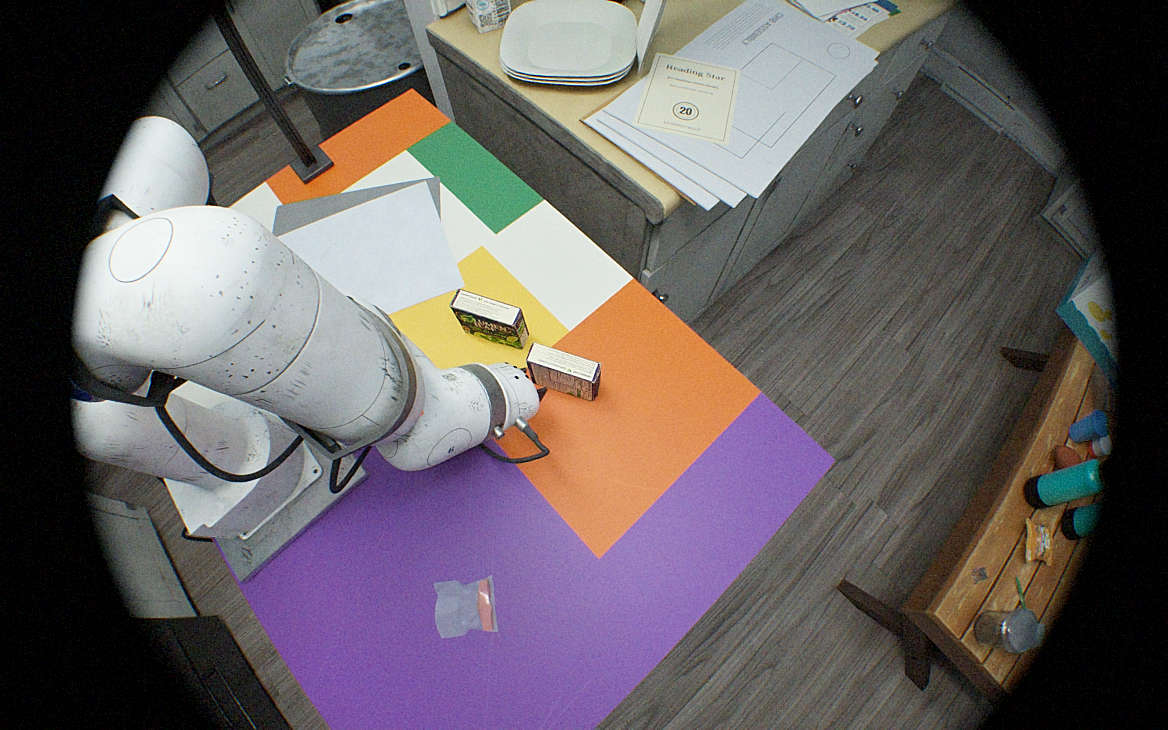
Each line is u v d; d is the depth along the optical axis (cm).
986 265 172.7
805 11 84.2
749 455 56.2
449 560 51.4
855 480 141.1
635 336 61.9
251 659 119.1
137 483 136.5
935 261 172.4
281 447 49.1
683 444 56.6
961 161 194.4
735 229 107.2
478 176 71.8
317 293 21.4
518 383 45.7
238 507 45.2
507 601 49.9
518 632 48.8
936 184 187.9
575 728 45.3
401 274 65.0
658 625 49.2
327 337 22.0
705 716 117.2
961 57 198.7
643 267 85.9
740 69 74.0
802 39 78.4
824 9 83.3
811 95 72.1
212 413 42.6
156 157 20.2
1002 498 92.9
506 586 50.5
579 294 64.2
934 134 200.3
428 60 96.3
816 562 132.2
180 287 15.4
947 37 197.1
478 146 74.3
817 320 161.6
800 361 155.8
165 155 20.8
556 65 73.3
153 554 114.0
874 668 120.9
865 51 78.2
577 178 79.2
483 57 76.8
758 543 52.4
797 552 133.3
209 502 44.6
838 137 115.3
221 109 178.9
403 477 54.7
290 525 51.1
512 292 64.2
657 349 61.2
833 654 122.7
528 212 69.3
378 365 26.3
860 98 91.5
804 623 126.0
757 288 166.1
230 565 49.2
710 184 64.3
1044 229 181.4
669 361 60.6
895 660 121.5
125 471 137.8
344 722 44.7
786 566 131.8
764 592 129.2
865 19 84.9
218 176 186.2
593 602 50.0
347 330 23.5
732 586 129.9
